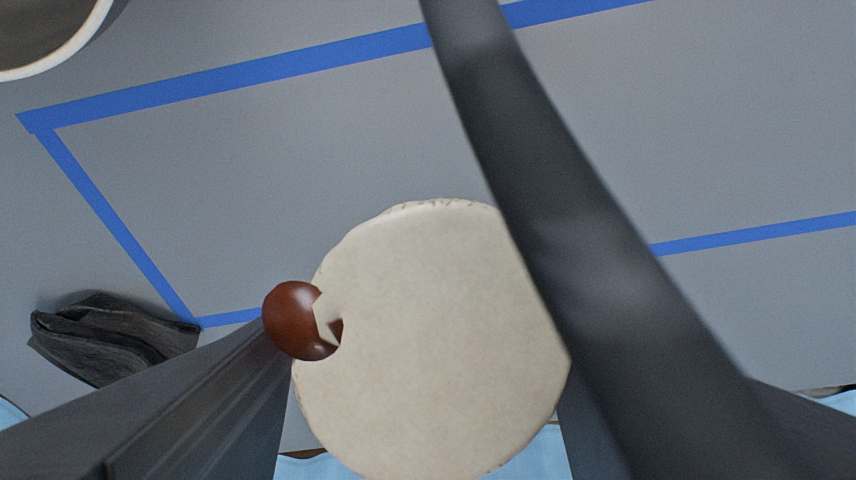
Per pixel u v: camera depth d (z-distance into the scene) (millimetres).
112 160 393
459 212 97
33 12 310
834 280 479
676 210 425
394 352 99
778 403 64
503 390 96
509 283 96
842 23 327
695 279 478
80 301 475
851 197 417
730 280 479
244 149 387
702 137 381
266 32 331
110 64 344
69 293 489
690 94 359
